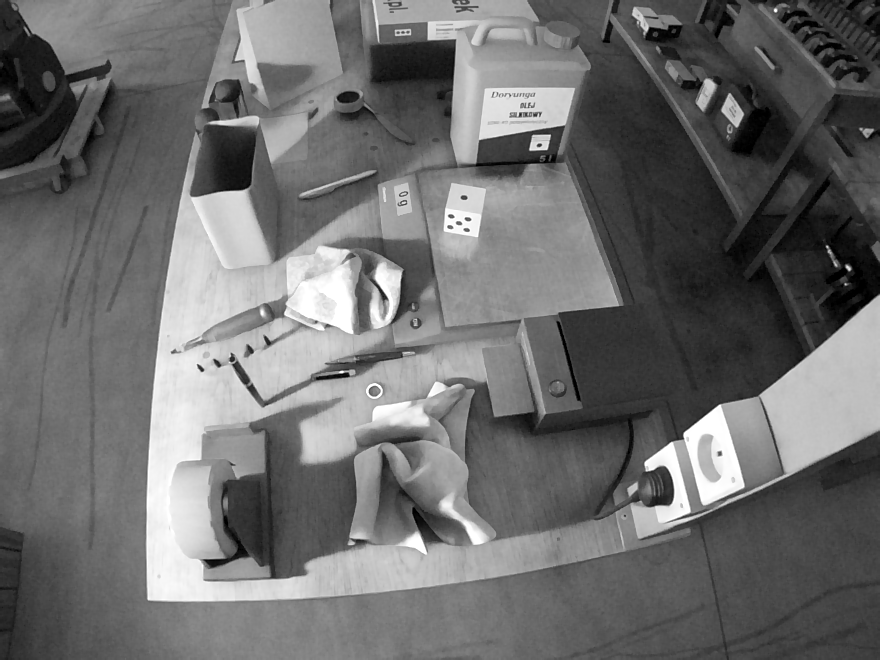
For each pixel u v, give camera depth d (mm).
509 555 614
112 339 1696
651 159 2162
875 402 251
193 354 737
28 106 1809
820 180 1367
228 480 520
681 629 1275
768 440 353
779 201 1814
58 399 1579
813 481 1474
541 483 658
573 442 685
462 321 718
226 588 585
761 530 1406
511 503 646
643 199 2041
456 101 841
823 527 1396
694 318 1773
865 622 1246
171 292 788
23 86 1738
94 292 1789
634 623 1293
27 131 1878
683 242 1939
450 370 733
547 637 1283
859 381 263
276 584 591
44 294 1784
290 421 693
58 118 1997
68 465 1471
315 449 676
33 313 1742
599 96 2369
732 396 1629
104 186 2056
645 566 1372
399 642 1278
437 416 640
